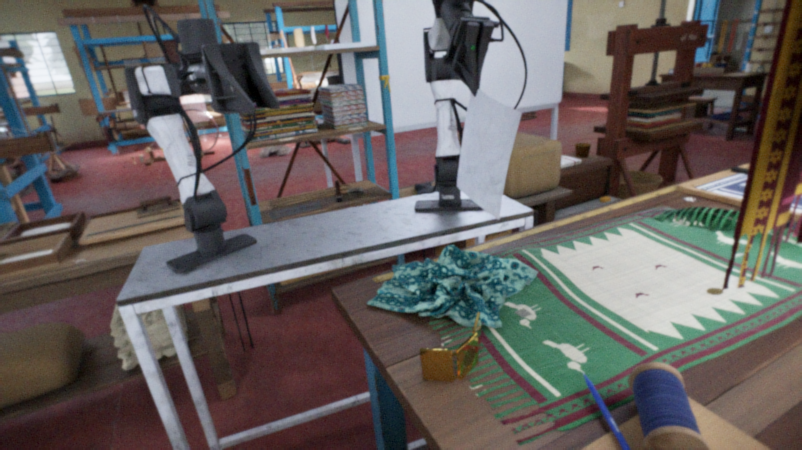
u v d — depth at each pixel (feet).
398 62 8.451
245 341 6.781
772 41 20.032
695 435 1.433
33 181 12.407
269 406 5.468
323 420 5.194
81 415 5.555
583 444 1.668
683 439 1.447
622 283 2.715
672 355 2.081
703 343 2.143
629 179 10.016
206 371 6.183
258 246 3.456
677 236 3.270
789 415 1.717
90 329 7.423
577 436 1.703
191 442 5.030
